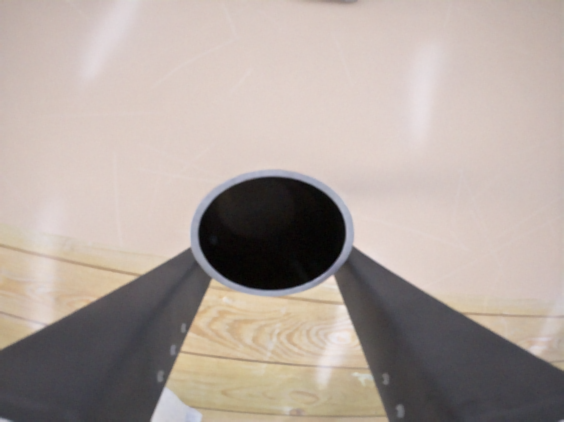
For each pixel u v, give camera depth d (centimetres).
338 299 36.0
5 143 29.4
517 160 36.5
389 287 7.0
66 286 32.3
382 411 39.4
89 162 31.0
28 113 29.3
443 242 36.6
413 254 36.3
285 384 36.9
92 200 31.5
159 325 5.5
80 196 31.3
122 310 5.4
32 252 31.4
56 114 29.8
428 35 33.2
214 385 35.8
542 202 37.8
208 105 31.7
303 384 37.2
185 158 32.1
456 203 36.1
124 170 31.5
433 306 5.9
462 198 36.1
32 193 30.6
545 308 40.5
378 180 34.7
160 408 31.8
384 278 7.6
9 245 31.0
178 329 6.7
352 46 32.4
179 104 31.3
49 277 32.0
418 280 36.8
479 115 35.1
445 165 35.4
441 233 36.4
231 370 35.8
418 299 6.3
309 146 33.4
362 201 34.7
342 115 33.3
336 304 36.1
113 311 5.3
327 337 36.6
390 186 34.9
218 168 32.6
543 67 35.5
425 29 33.0
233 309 34.8
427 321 5.3
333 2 31.5
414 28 32.9
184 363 35.0
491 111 35.3
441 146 35.0
